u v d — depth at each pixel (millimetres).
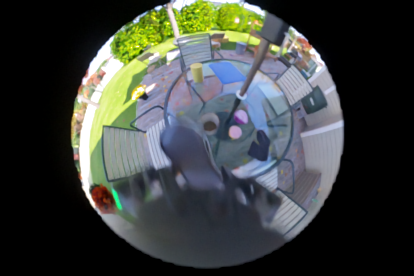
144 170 59
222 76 472
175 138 84
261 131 379
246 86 341
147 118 1245
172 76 1448
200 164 94
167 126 74
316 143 562
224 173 105
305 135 862
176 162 94
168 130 81
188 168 97
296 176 836
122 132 462
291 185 756
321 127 422
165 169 77
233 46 1799
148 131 763
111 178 216
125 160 407
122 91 1595
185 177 102
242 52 1503
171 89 480
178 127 74
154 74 1560
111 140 329
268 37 65
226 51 1667
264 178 587
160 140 82
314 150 612
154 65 1692
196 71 369
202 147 86
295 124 1076
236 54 1615
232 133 345
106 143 274
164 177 53
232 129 350
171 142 85
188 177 103
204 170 97
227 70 488
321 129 414
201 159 92
